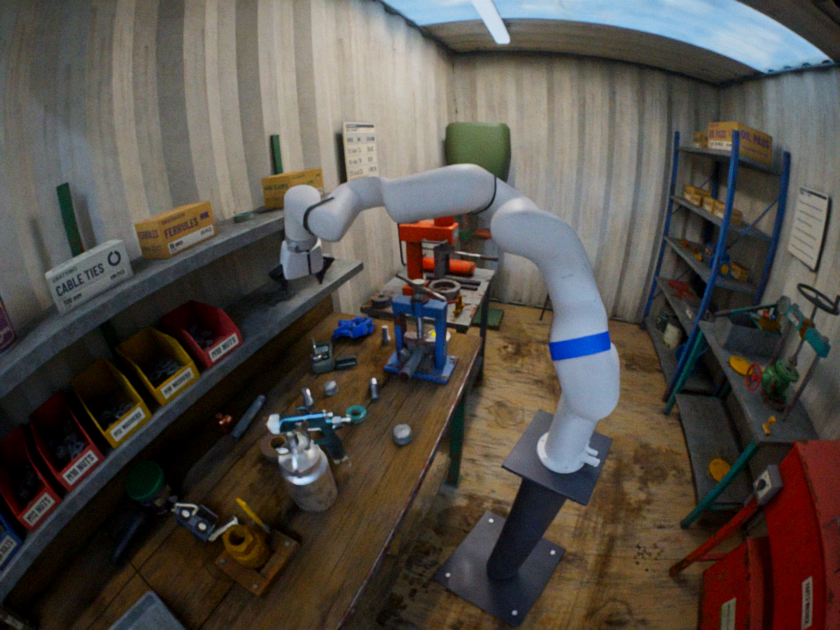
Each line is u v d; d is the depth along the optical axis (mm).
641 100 1837
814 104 416
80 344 489
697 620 585
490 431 1859
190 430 756
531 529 785
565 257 461
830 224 561
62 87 287
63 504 270
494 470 1614
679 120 1767
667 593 786
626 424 1752
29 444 285
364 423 819
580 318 442
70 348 456
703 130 1694
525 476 649
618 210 2389
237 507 586
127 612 276
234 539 447
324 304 1291
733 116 1314
